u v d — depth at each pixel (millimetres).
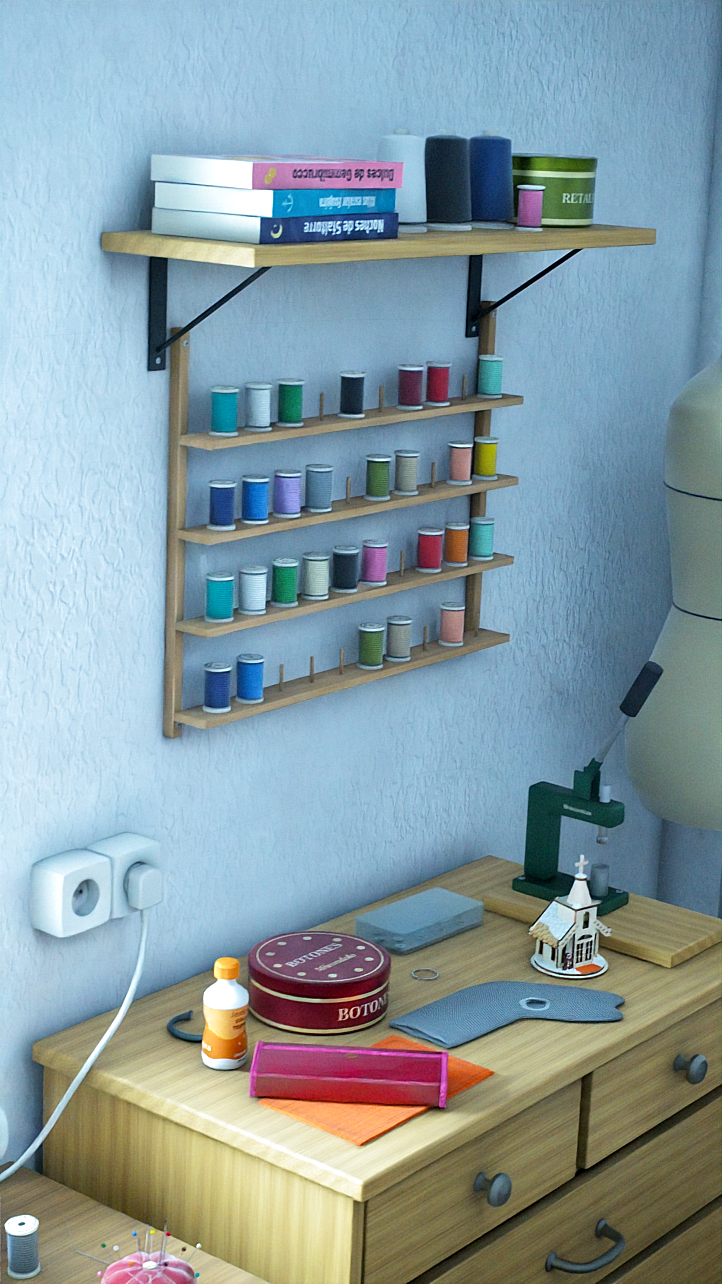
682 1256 2584
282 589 2394
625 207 2872
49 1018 2301
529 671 2897
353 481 2533
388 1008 2381
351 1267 2049
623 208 2869
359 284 2476
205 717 2325
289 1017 2305
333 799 2615
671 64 2895
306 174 2110
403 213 2318
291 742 2532
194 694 2385
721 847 3194
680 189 2969
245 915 2525
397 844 2734
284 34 2305
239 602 2364
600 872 2634
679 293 3017
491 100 2605
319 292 2425
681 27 2898
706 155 3005
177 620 2318
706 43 2953
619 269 2888
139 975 2270
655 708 2754
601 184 2819
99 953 2343
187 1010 2355
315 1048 2201
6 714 2172
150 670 2324
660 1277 2549
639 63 2836
